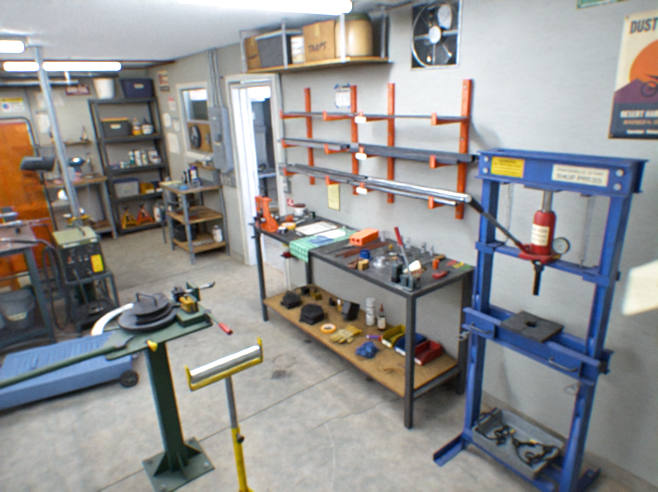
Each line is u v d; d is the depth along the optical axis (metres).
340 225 3.477
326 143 3.177
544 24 1.998
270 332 3.744
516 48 2.123
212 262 5.377
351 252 2.897
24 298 3.512
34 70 5.823
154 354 2.139
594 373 1.809
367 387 3.001
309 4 2.096
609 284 1.685
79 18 2.664
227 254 5.586
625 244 1.942
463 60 2.364
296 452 2.484
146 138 6.426
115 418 2.809
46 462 2.488
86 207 6.587
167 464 2.380
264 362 3.329
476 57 2.300
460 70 2.392
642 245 1.890
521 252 1.925
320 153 3.585
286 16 2.893
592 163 1.606
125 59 5.502
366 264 2.607
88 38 3.527
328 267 3.883
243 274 4.978
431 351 2.854
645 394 2.021
